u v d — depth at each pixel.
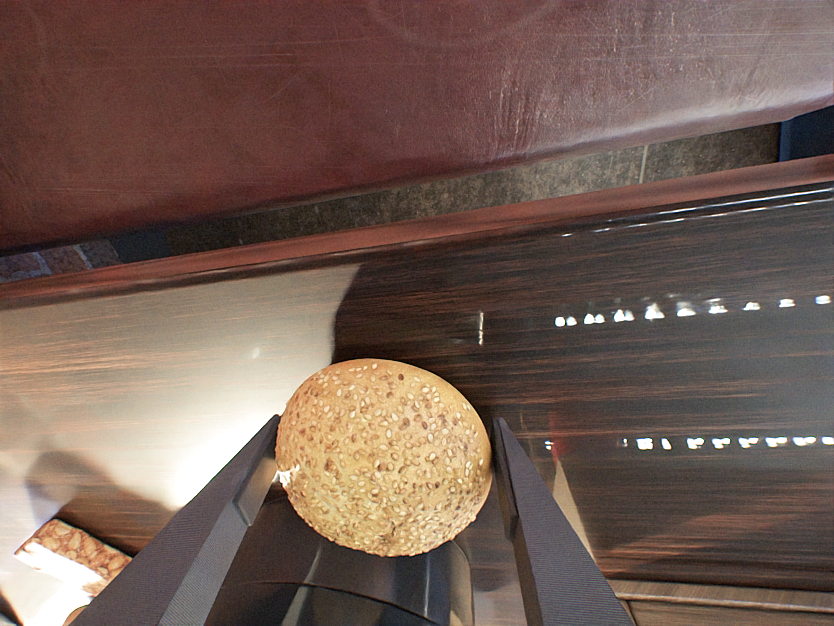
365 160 0.355
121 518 0.183
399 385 0.090
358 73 0.318
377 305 0.098
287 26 0.306
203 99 0.344
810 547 0.128
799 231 0.075
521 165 0.390
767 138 0.664
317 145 0.353
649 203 0.080
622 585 0.150
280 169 0.370
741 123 0.326
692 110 0.301
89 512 0.184
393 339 0.103
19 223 0.441
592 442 0.114
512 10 0.285
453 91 0.317
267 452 0.105
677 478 0.118
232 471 0.096
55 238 0.455
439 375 0.108
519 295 0.091
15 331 0.121
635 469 0.118
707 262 0.081
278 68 0.323
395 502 0.086
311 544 0.126
